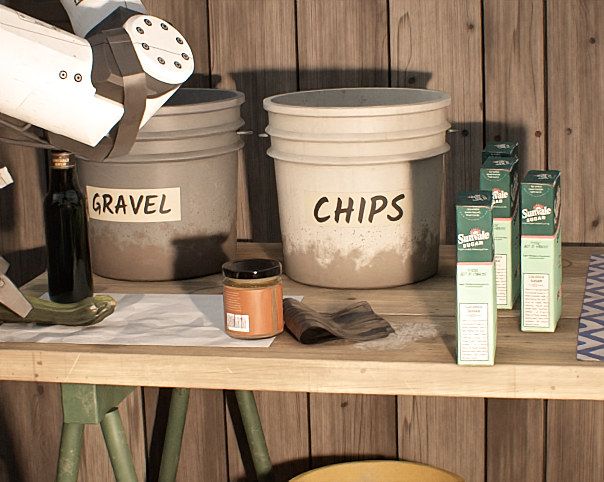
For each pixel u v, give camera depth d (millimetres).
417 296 1911
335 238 1942
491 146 1969
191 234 2031
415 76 2236
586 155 2208
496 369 1602
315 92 2108
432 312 1829
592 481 2309
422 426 2348
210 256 2057
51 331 1794
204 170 2020
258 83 2290
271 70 2282
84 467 2491
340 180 1920
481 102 2224
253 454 2287
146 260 2028
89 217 2064
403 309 1848
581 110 2195
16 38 1284
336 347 1690
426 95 2068
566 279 1973
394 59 2237
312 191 1940
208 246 2051
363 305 1795
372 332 1722
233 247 2106
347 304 1882
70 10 1454
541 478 2325
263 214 2332
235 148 2054
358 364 1634
